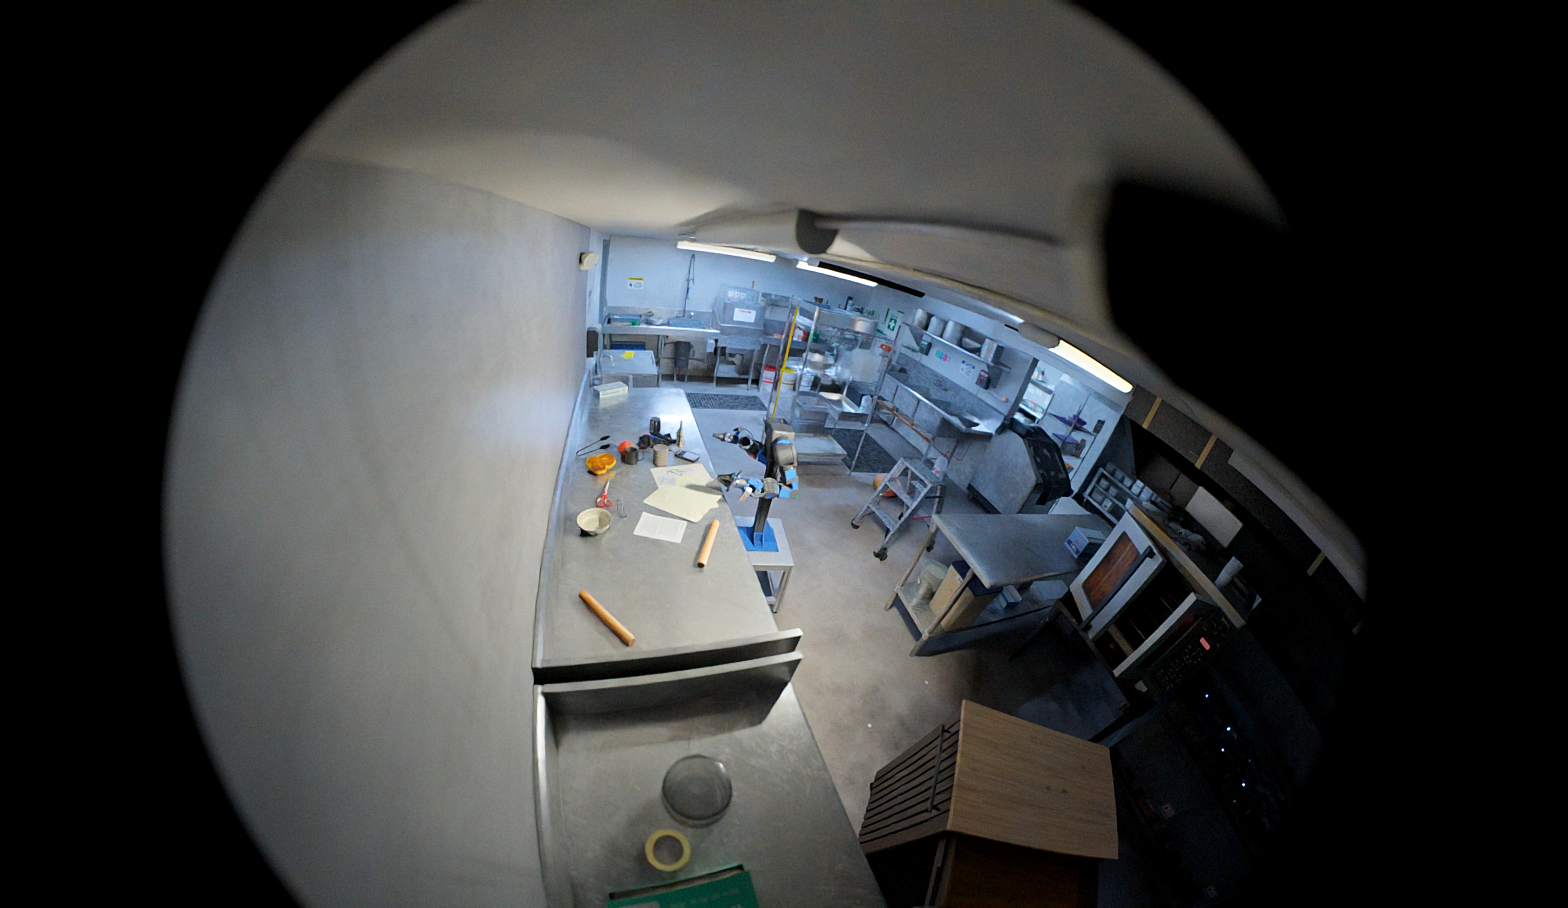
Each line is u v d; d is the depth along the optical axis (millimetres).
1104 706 2267
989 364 3711
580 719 963
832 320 3093
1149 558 1429
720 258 4976
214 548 81
